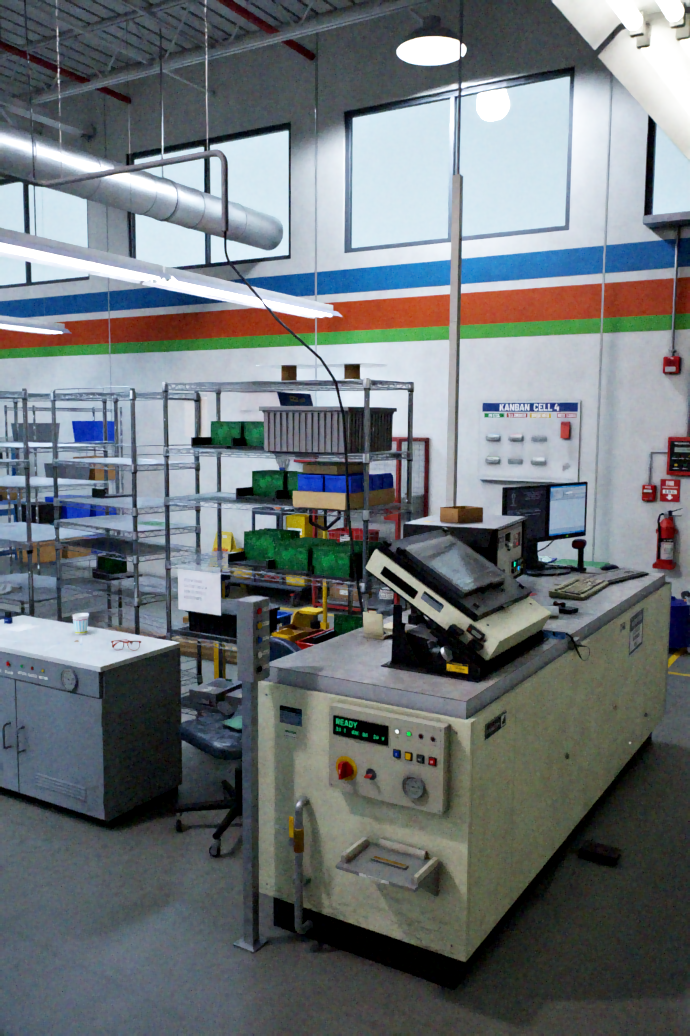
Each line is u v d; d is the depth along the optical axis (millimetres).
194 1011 2751
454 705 2734
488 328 7978
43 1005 2774
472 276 8009
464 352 8117
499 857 2969
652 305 7245
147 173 7388
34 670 4057
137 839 3870
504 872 3019
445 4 7905
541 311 7717
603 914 3307
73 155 6630
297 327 9011
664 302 7196
